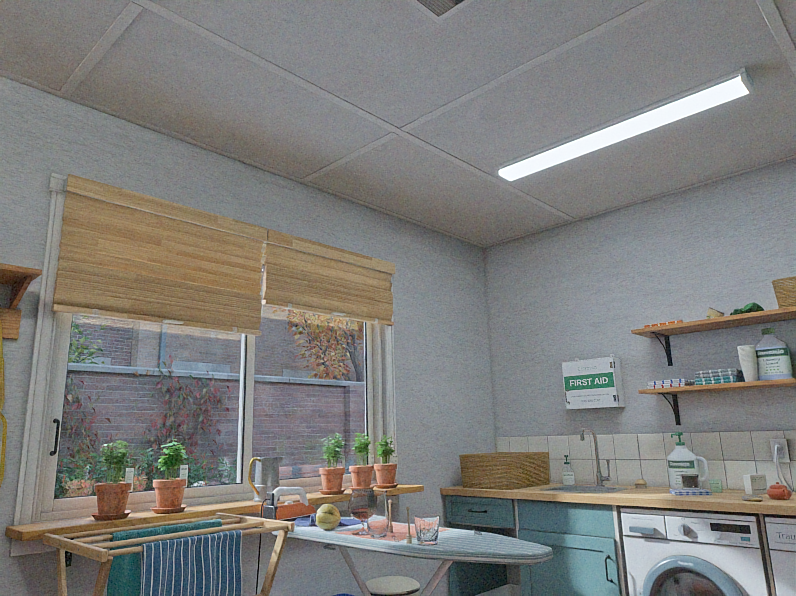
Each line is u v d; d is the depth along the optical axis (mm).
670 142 2941
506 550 1714
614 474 3556
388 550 1869
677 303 3456
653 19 2058
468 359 4124
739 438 3125
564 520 3106
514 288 4263
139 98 2447
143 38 2086
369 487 3001
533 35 2125
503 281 4339
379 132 2770
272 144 2856
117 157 2550
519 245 4288
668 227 3558
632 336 3613
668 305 3491
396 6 1964
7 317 2127
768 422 3052
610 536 2928
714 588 2947
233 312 2769
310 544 2910
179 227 2658
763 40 2186
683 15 2043
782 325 3073
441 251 4120
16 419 2108
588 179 3346
